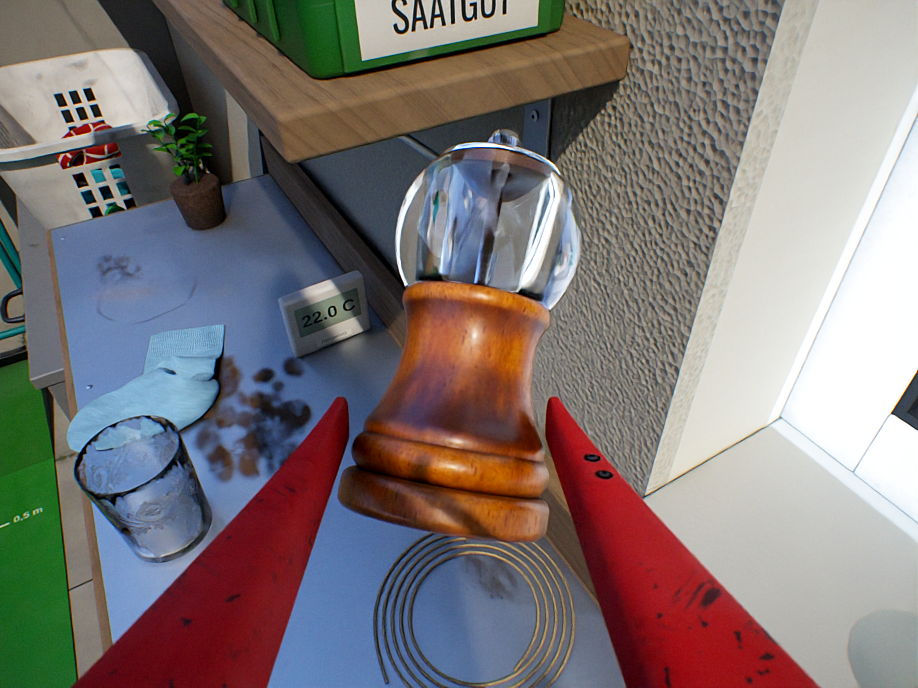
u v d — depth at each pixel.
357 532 0.514
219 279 0.787
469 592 0.473
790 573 0.374
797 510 0.406
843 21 0.246
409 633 0.451
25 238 1.440
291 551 0.113
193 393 0.602
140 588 0.481
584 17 0.314
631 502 0.122
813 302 0.383
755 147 0.264
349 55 0.246
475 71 0.258
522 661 0.433
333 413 0.163
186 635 0.087
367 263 0.700
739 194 0.277
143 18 1.700
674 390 0.354
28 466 1.590
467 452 0.156
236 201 0.937
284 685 0.427
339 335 0.684
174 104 1.317
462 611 0.462
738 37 0.244
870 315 0.375
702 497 0.415
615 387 0.406
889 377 0.378
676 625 0.090
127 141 1.260
